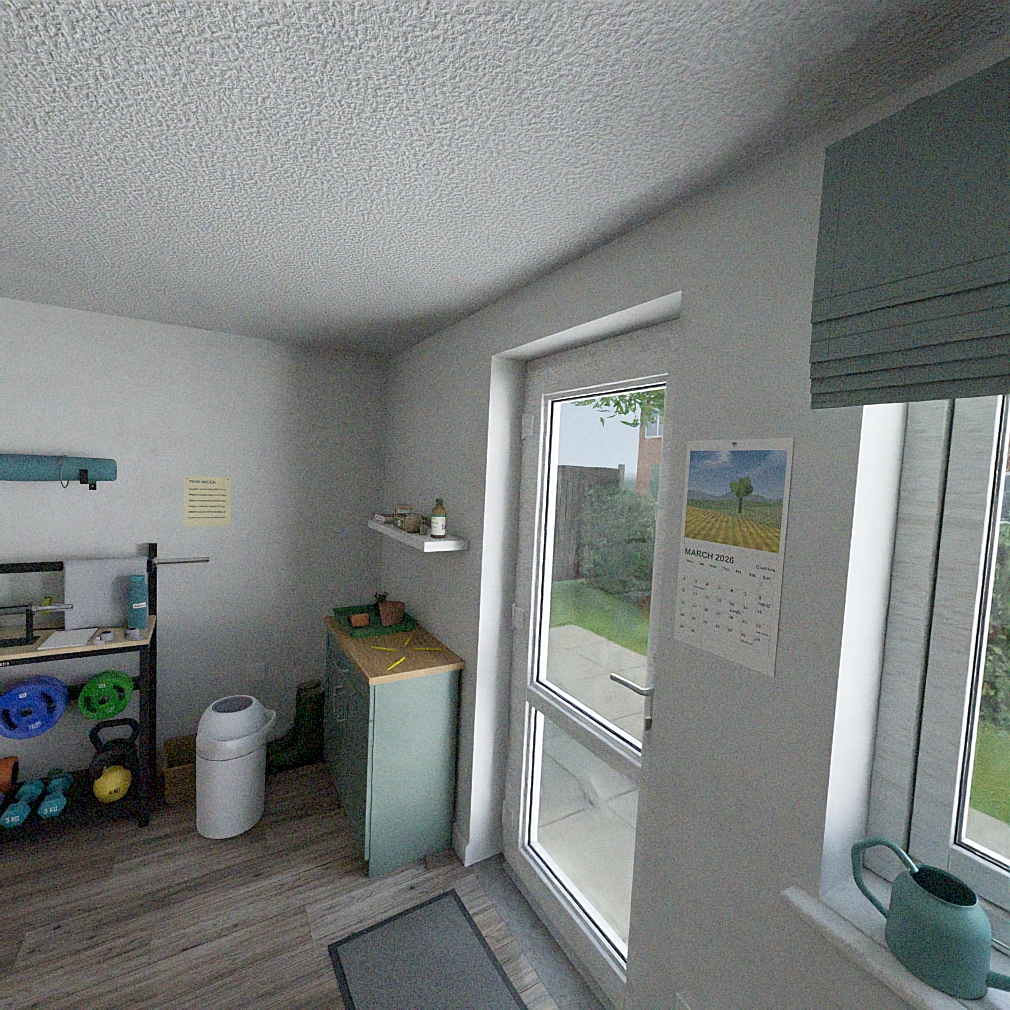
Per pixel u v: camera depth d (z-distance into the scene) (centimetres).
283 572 282.6
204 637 265.1
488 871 203.8
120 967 158.9
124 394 239.9
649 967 122.6
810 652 90.8
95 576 221.7
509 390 198.6
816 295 82.7
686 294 115.0
